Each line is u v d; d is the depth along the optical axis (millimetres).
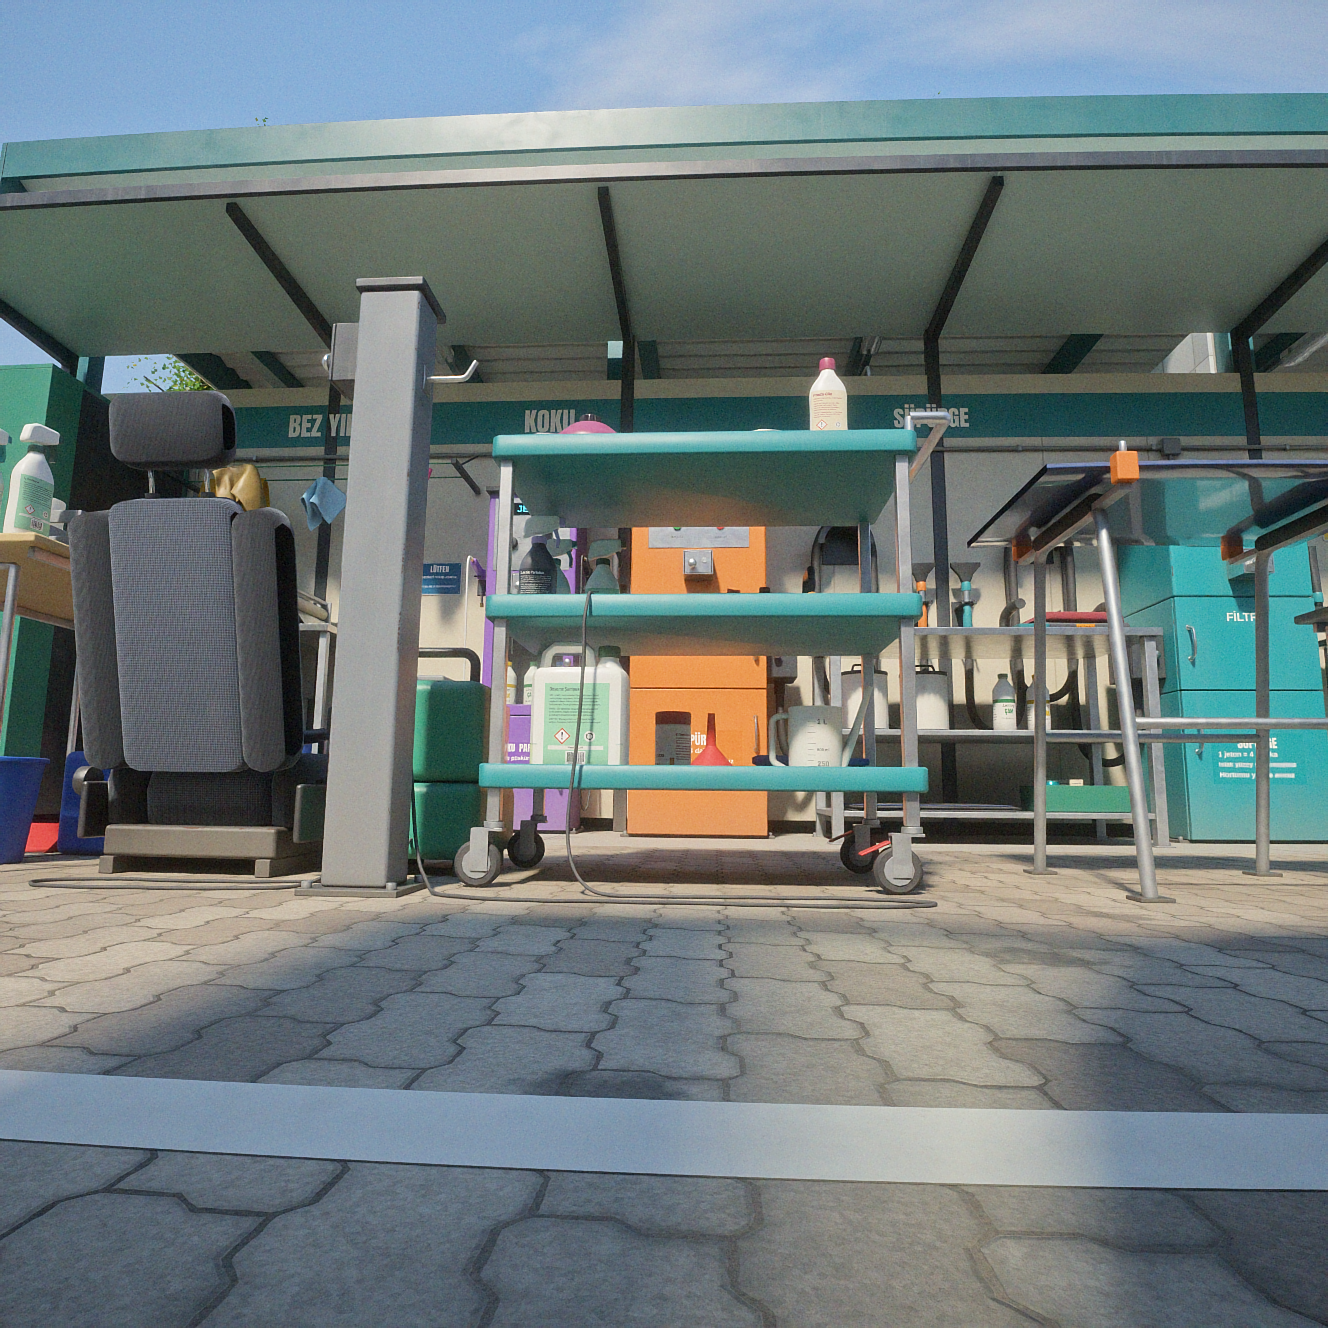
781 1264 332
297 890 1440
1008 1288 315
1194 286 3731
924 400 4045
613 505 1989
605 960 934
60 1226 348
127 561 1679
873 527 3972
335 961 905
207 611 1679
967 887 1694
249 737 1702
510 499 1706
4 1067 542
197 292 3880
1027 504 1798
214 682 1693
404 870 1551
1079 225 3367
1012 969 902
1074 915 1308
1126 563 3785
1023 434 3991
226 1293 305
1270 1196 386
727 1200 385
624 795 3864
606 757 1626
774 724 1805
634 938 1075
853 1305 305
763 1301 307
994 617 3878
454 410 4184
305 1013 694
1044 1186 398
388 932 1093
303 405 4240
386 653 1522
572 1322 293
